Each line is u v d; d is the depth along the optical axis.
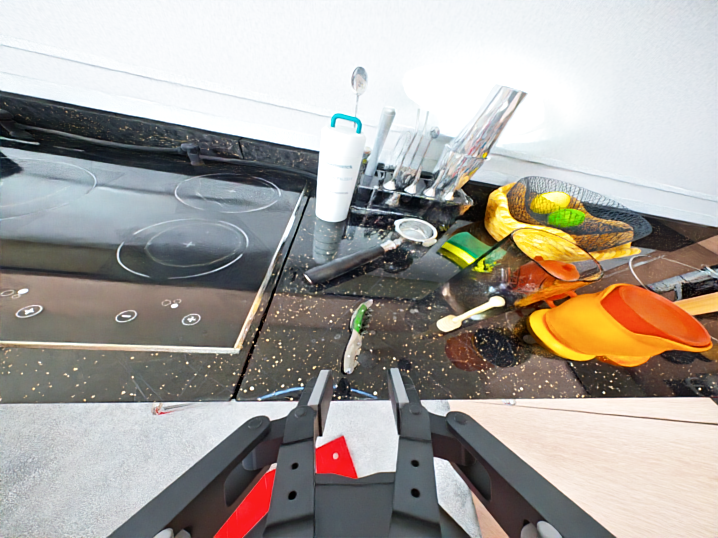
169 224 0.318
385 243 0.335
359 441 0.816
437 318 0.298
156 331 0.213
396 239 0.349
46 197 0.309
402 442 0.077
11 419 0.685
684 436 0.357
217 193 0.397
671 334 0.172
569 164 0.498
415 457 0.071
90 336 0.199
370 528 0.056
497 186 0.567
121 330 0.207
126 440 0.700
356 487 0.066
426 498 0.058
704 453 0.337
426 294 0.326
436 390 0.230
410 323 0.284
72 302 0.217
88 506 0.600
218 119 0.421
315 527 0.056
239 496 0.077
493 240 0.485
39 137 0.420
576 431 0.495
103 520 0.589
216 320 0.232
